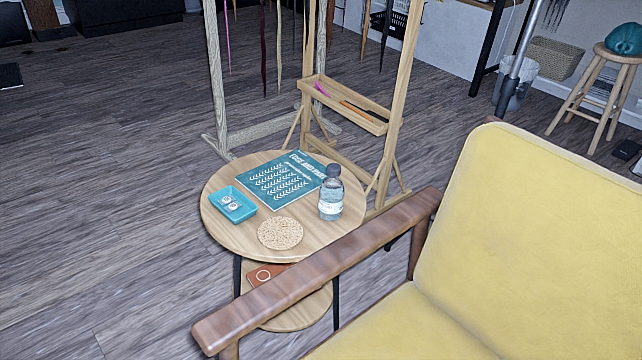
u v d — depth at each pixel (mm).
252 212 950
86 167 1911
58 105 2327
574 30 2549
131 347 1252
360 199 1034
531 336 767
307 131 1948
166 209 1725
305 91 1726
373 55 3146
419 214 874
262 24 1897
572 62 2429
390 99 2601
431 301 932
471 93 2673
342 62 3012
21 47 2912
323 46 2080
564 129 2427
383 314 898
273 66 2892
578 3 2482
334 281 1140
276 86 2656
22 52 2835
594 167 665
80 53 2887
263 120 2321
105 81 2582
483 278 815
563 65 2443
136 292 1404
